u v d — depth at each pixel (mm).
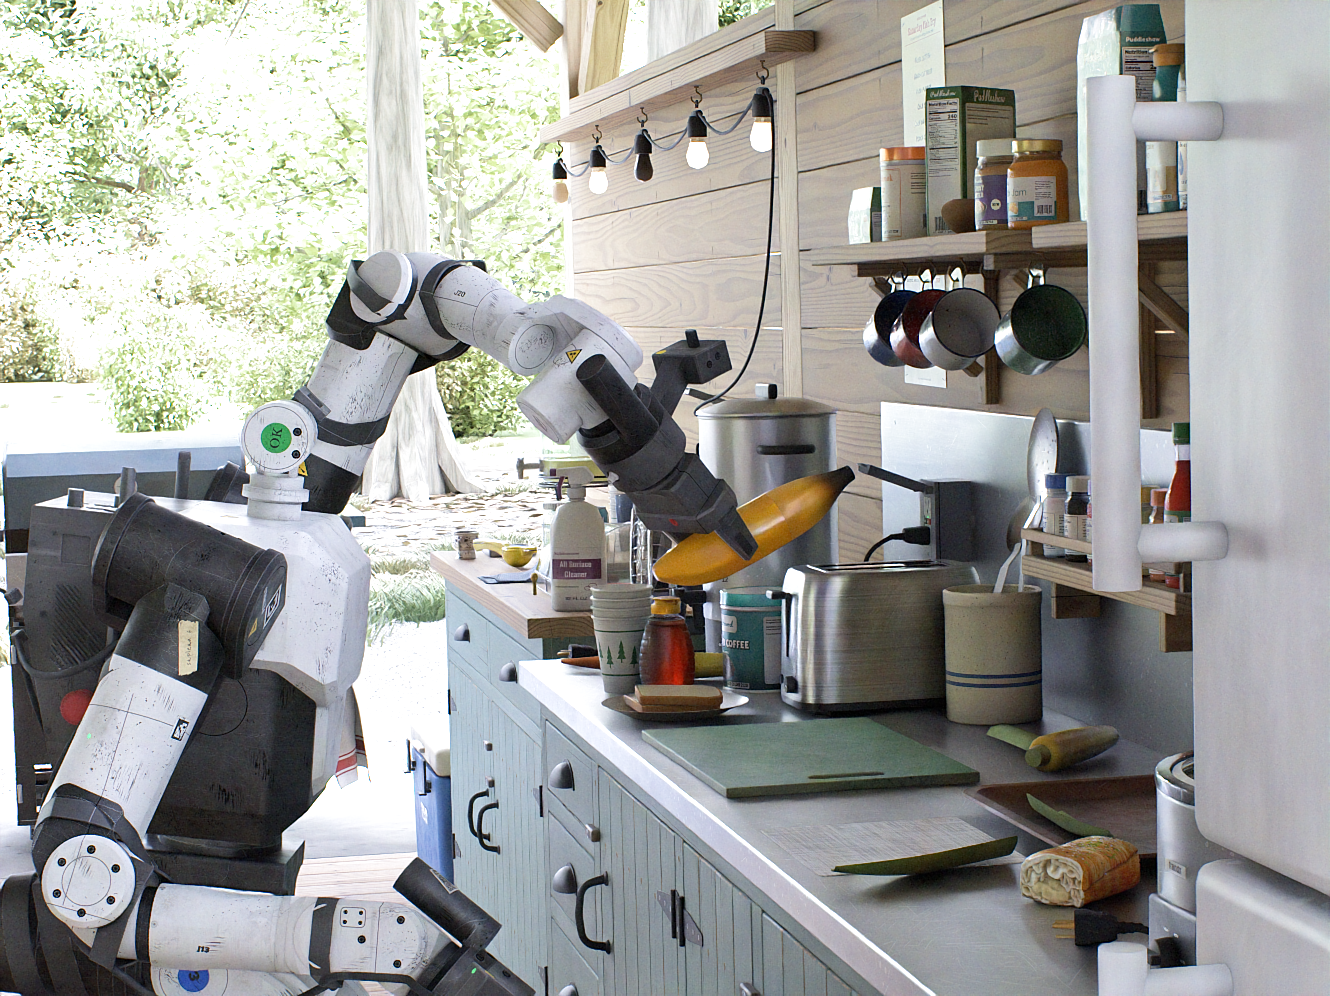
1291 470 1173
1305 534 1162
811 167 4887
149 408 30238
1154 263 3324
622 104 6108
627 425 2649
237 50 35181
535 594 5447
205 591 2379
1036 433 3675
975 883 2609
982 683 3565
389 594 13492
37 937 2611
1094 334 1228
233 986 2586
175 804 2561
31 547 2549
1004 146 3327
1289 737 1186
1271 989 1215
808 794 3105
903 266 3793
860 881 2632
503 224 34274
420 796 7059
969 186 3607
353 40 30446
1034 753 3173
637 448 2689
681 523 2759
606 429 2686
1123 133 1217
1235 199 1219
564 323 2717
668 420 2715
